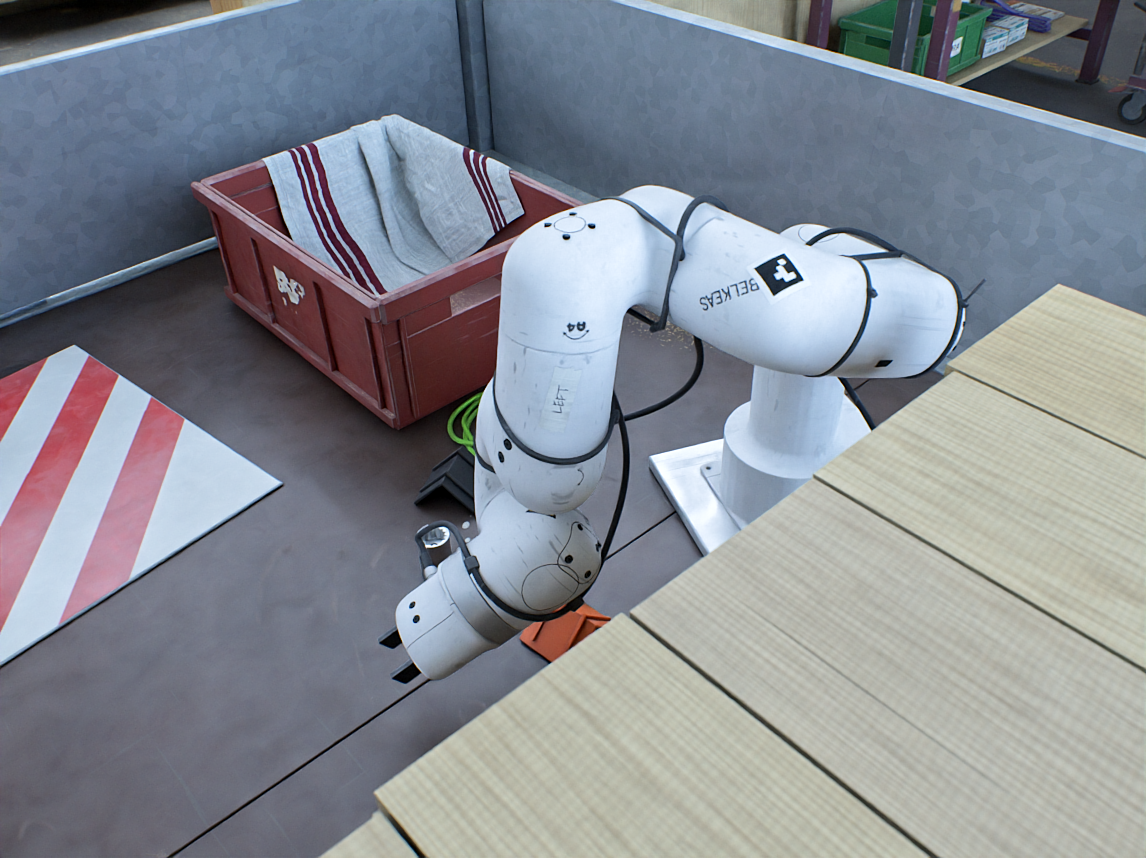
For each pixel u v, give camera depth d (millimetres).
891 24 3330
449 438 1097
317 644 879
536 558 722
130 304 1338
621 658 411
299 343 1205
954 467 496
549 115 1539
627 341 1234
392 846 350
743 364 1189
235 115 1391
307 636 887
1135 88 3237
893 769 368
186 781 778
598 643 417
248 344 1254
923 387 1143
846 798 359
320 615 905
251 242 1171
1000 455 502
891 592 434
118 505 1023
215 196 1194
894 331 674
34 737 813
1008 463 497
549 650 856
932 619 422
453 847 349
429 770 373
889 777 365
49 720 826
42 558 967
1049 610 424
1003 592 432
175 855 731
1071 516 467
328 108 1480
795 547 457
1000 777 364
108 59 1249
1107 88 3593
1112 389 541
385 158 1354
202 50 1321
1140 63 3212
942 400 538
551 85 1505
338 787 770
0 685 855
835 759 372
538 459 660
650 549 957
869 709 388
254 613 909
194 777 781
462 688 838
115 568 954
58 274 1327
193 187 1223
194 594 930
